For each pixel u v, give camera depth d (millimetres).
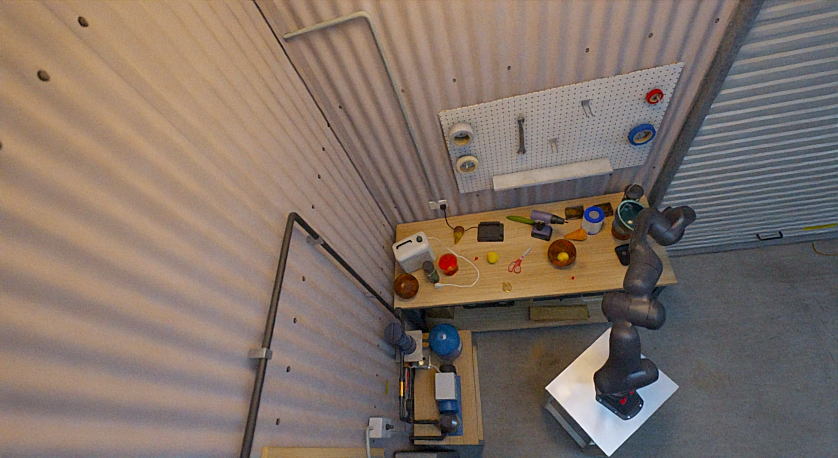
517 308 2724
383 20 1323
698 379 2345
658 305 1295
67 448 554
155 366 719
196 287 862
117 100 713
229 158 1029
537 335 2761
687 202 2192
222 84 1026
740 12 1238
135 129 756
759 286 2498
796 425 2093
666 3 1253
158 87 826
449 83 1551
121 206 710
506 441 2483
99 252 644
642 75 1467
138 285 716
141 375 700
